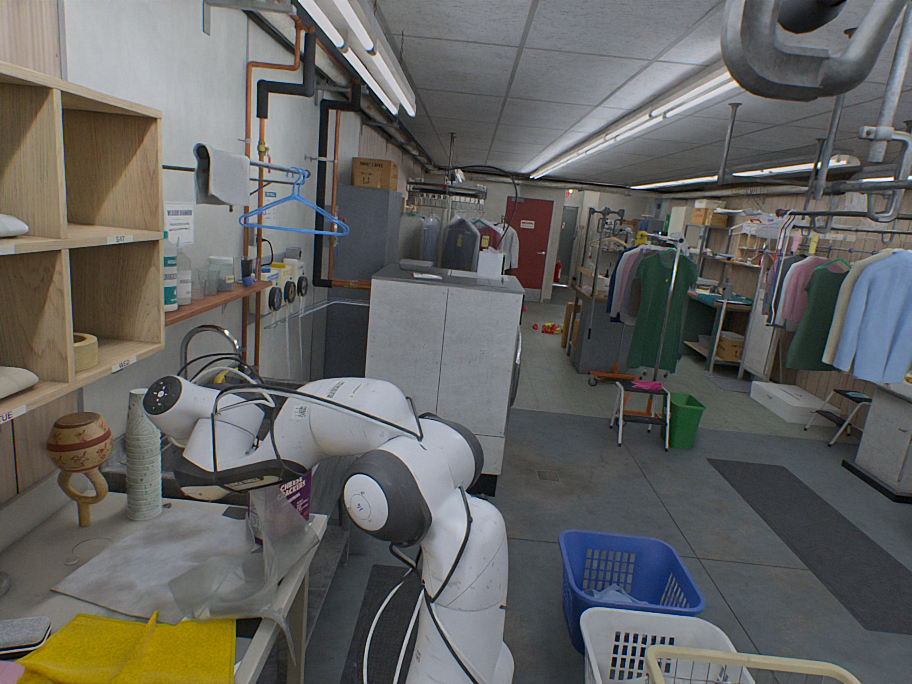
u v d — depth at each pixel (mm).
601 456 4354
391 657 2229
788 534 3471
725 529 3466
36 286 933
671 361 5056
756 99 3175
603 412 5362
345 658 2209
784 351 6701
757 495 3952
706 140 4773
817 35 2103
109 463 1669
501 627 719
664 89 3158
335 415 749
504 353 3364
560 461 4190
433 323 3337
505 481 3792
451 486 716
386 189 4012
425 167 10440
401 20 2428
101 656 1031
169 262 1685
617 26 2222
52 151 885
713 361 7029
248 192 1724
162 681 980
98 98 966
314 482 1774
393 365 3401
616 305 5532
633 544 2689
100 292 1235
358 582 2652
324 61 2848
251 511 1384
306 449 794
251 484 853
